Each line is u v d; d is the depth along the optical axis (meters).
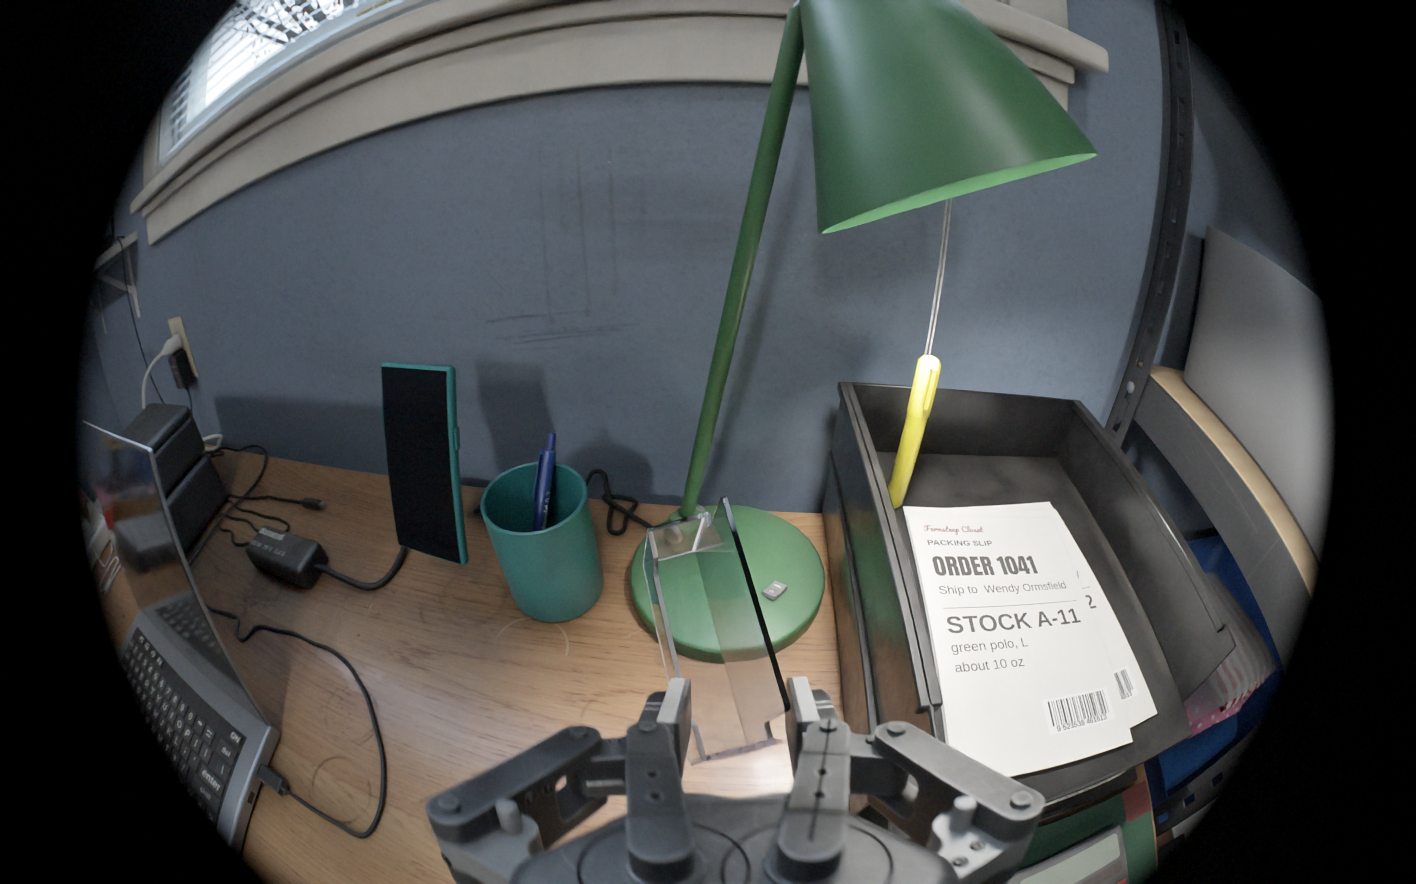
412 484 0.343
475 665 0.334
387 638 0.341
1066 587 0.296
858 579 0.324
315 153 0.337
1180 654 0.208
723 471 0.516
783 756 0.286
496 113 0.338
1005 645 0.264
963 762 0.091
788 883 0.061
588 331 0.444
